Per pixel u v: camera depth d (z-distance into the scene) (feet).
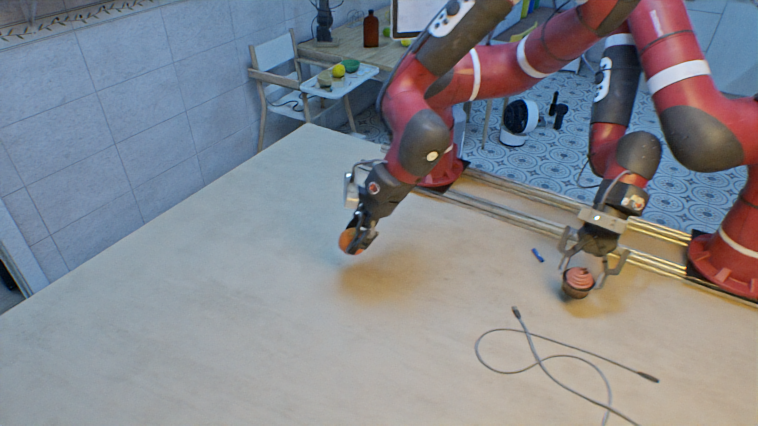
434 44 2.926
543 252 3.939
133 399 2.883
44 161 6.310
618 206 3.219
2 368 3.047
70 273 3.731
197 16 7.575
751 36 11.805
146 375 3.014
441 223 4.239
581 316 3.403
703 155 2.965
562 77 14.742
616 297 3.547
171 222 4.240
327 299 3.527
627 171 3.206
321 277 3.706
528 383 2.977
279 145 5.331
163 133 7.745
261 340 3.233
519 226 4.198
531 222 4.110
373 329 3.309
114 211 7.444
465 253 3.928
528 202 4.491
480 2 2.766
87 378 2.995
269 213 4.348
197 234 4.111
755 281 3.398
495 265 3.816
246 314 3.411
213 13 7.812
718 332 3.290
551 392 2.928
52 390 2.926
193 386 2.955
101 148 6.929
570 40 3.038
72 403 2.859
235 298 3.532
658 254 3.922
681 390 2.937
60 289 3.596
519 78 3.758
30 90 5.893
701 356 3.134
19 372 3.025
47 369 3.044
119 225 7.602
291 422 2.772
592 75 14.883
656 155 3.245
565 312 3.432
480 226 4.206
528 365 3.081
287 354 3.144
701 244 3.783
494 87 3.834
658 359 3.116
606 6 2.660
